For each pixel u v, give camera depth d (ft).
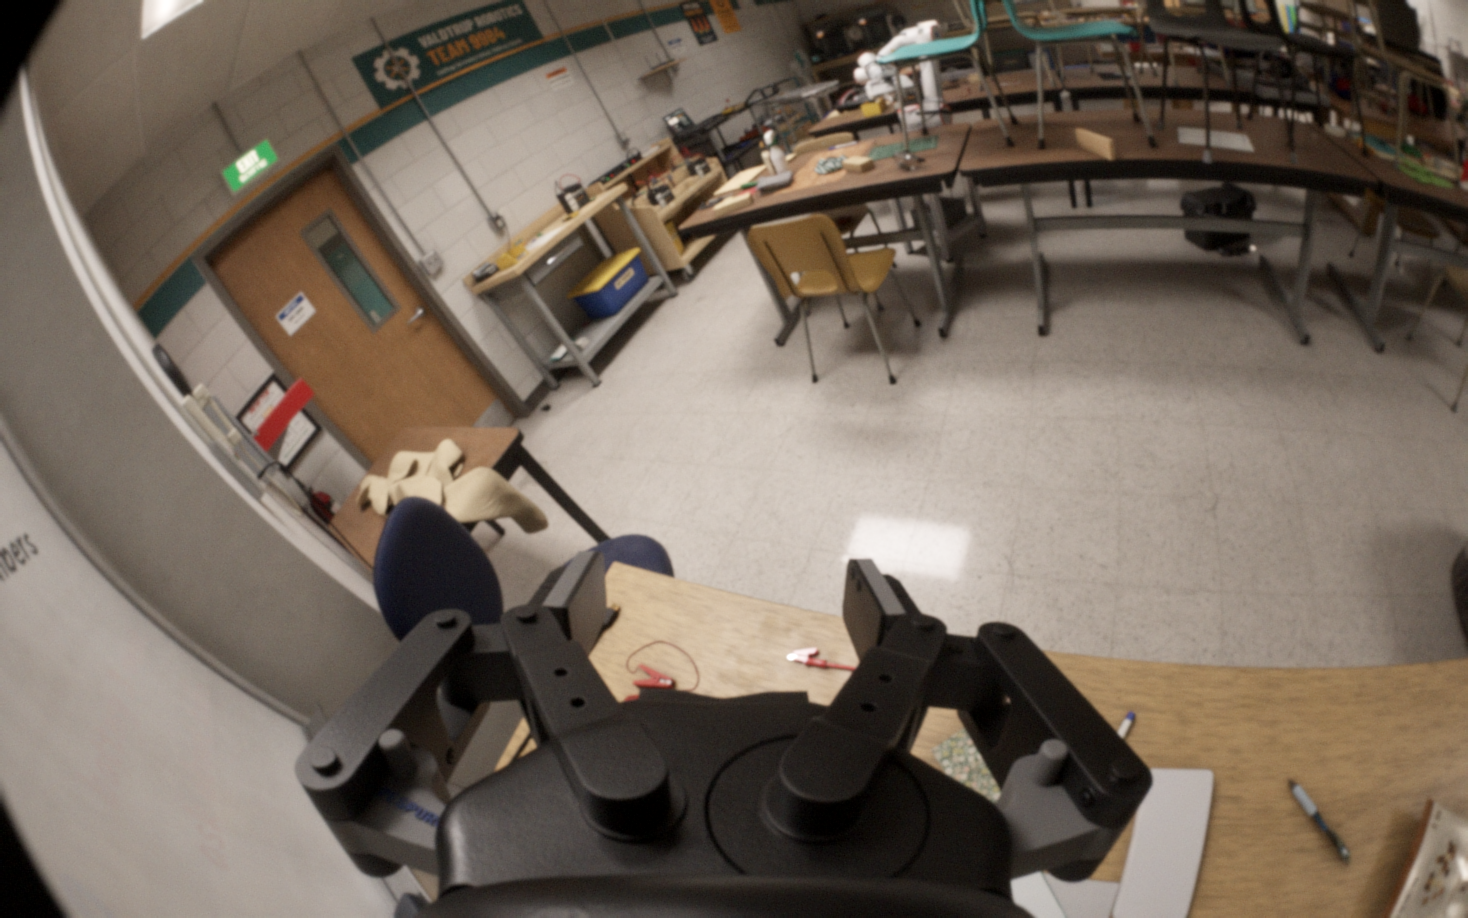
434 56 7.037
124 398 1.225
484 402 9.883
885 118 8.367
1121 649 3.341
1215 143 3.525
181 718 0.929
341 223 6.674
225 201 4.394
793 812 0.184
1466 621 1.199
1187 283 5.659
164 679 0.996
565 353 10.242
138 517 1.325
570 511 4.966
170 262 3.742
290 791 1.262
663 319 11.040
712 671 2.019
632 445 7.991
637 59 11.769
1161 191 7.527
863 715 0.242
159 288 3.654
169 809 0.491
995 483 4.958
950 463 5.366
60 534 0.671
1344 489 2.937
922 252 8.820
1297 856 0.625
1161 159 3.627
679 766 0.223
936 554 4.696
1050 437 5.041
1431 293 2.429
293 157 5.292
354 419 7.456
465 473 4.271
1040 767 0.225
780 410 7.133
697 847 0.175
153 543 1.411
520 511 4.246
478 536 8.058
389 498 4.683
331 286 6.759
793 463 6.309
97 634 0.666
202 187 3.914
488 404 9.969
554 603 0.368
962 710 0.348
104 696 0.513
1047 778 0.222
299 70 4.740
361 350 7.461
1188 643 3.077
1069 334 5.951
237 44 2.848
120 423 1.209
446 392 9.104
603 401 9.454
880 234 6.516
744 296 10.218
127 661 0.790
